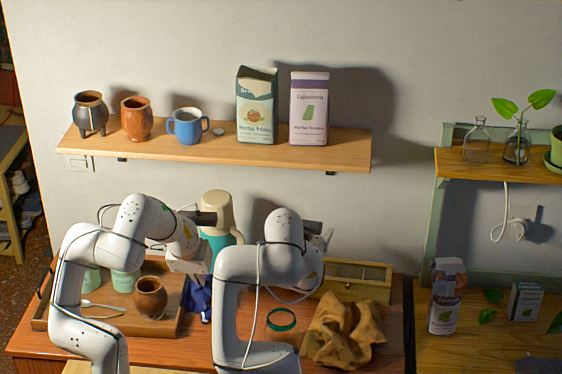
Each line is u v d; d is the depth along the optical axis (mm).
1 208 3700
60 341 1641
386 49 1889
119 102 2055
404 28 1854
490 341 2070
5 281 3446
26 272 3495
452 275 1976
